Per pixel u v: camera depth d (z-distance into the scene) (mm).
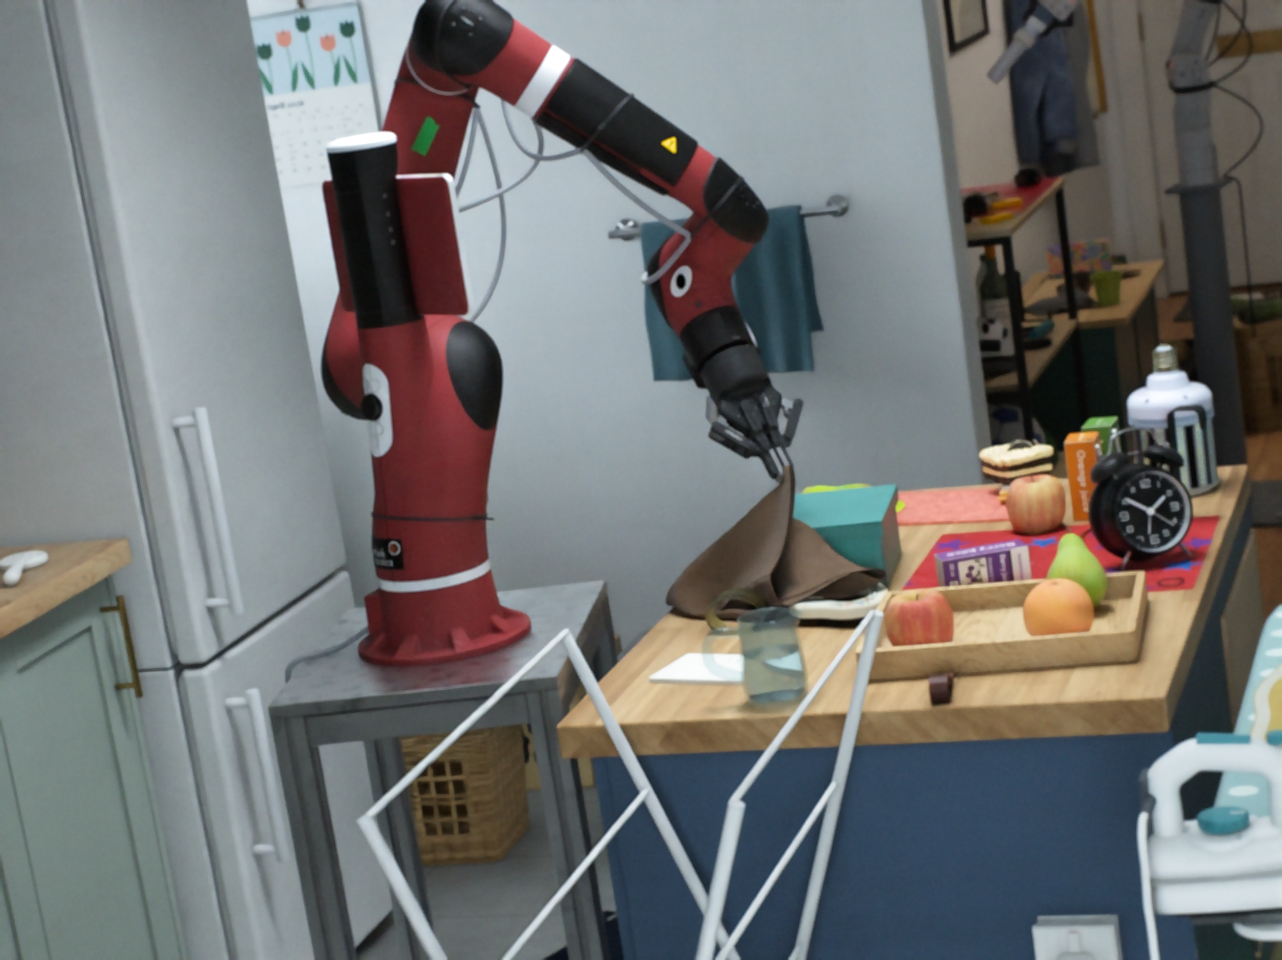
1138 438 3593
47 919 4124
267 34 5847
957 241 5568
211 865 4514
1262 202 10202
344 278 3292
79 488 4393
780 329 5579
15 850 4053
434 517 3200
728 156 5615
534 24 5669
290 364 4782
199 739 4447
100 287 4300
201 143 4520
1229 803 2544
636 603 5939
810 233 5605
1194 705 2996
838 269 5607
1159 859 2337
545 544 5969
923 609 3002
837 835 2966
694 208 3325
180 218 4432
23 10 4202
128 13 4315
